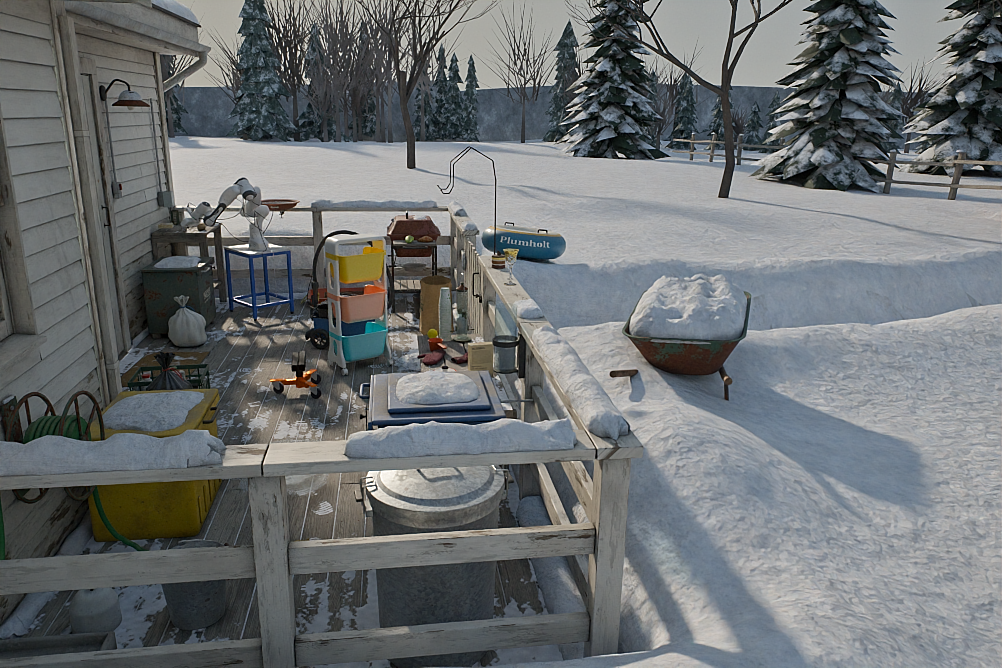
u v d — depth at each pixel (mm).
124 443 1997
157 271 5993
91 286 3547
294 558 2171
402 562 2227
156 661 2197
